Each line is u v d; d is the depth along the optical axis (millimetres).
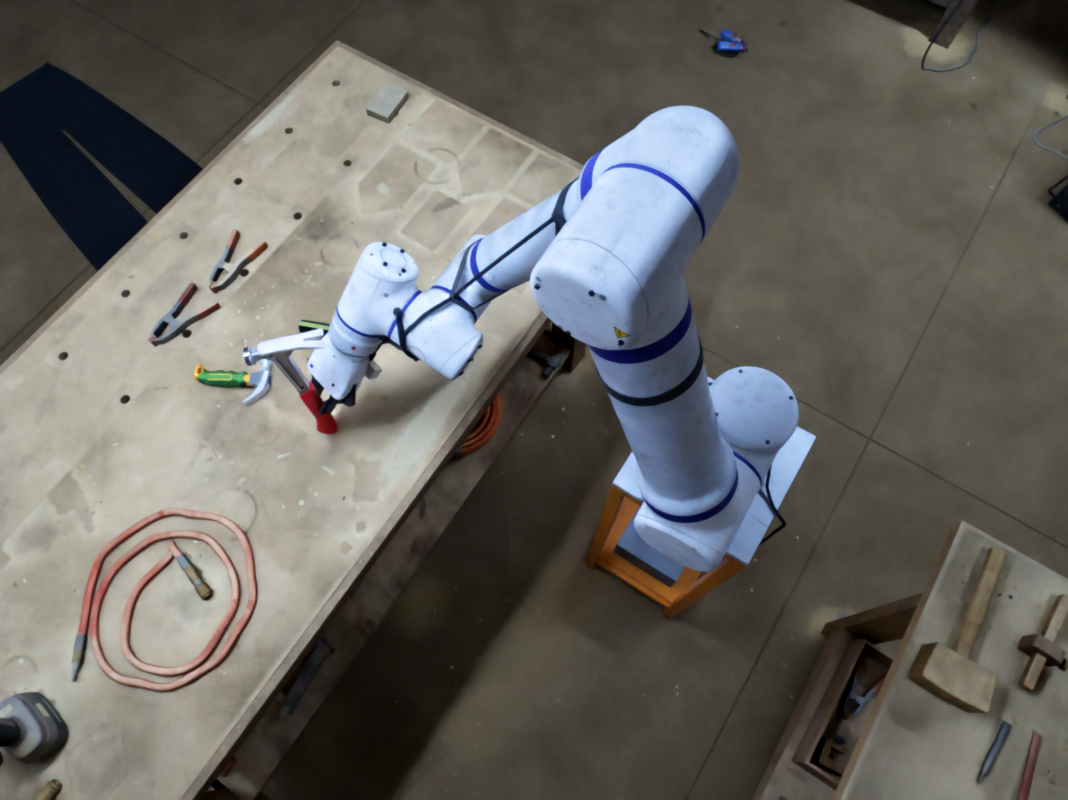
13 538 1486
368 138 1882
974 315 2650
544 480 2420
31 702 1317
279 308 1689
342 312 1285
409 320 1251
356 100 1931
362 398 1601
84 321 1679
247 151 1868
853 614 2044
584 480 2420
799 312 2659
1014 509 2373
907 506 2379
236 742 1346
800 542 2336
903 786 1304
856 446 2459
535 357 2406
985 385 2543
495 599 2273
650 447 1003
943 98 3047
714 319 2650
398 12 3259
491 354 1640
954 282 2704
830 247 2766
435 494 2229
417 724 2137
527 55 3154
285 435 1569
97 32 3223
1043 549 2323
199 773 1320
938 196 2854
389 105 1891
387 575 2136
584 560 2318
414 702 2160
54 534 1489
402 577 2133
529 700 2160
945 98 3047
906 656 1389
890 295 2684
